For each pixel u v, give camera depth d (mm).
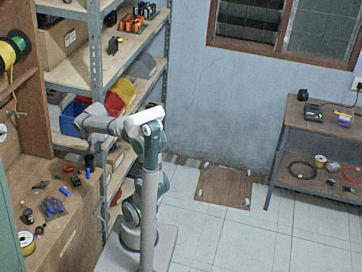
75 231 2087
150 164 1287
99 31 1847
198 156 3685
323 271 2846
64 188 2114
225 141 3519
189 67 3227
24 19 1828
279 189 3475
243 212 3236
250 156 3535
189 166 3630
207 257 2871
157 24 2718
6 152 2166
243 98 3249
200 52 3133
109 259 1709
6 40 1760
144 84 2845
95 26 1812
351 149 3241
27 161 2258
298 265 2871
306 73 3002
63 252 1995
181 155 3731
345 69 2933
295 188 3078
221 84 3234
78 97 2431
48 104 2258
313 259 2921
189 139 3609
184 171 3573
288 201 3368
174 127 3582
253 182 3522
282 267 2849
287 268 2845
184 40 3115
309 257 2933
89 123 1674
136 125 1209
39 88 2020
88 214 2216
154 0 3007
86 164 2185
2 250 1437
